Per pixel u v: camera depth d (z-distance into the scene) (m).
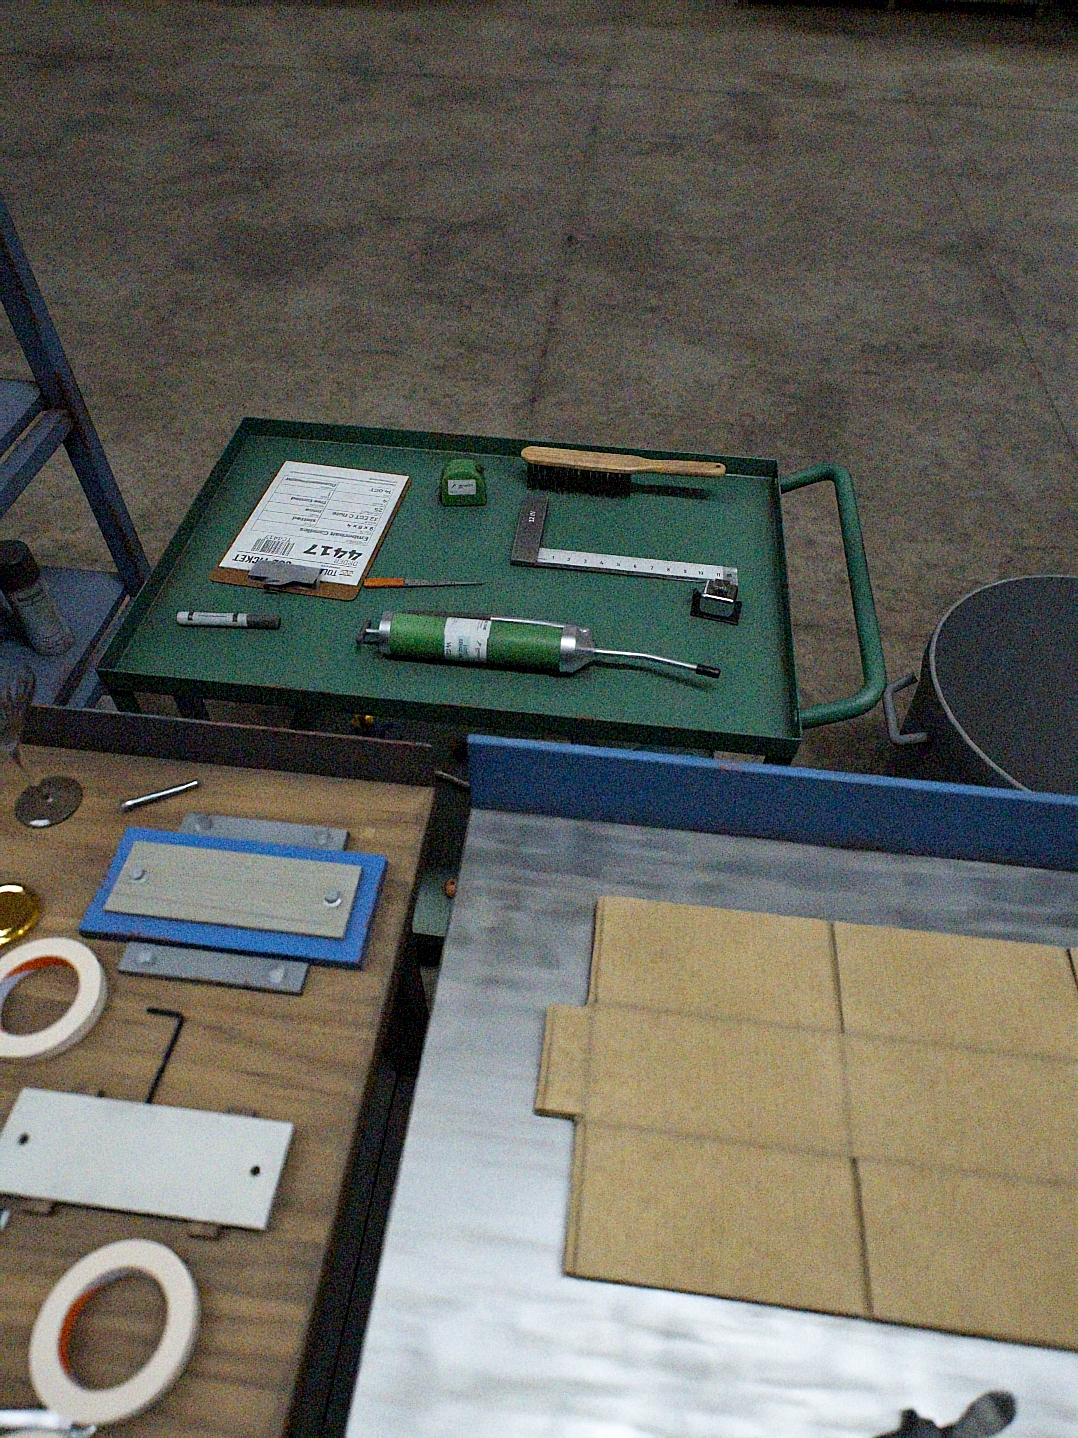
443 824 1.863
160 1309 0.707
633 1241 0.742
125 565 1.612
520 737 2.014
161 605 1.329
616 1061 0.836
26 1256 0.729
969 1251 0.741
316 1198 0.759
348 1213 1.342
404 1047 1.384
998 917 0.958
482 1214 0.771
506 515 1.477
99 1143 0.765
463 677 1.245
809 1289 0.722
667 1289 0.727
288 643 1.283
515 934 0.938
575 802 1.007
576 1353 0.709
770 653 1.283
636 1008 0.869
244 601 1.337
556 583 1.372
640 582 1.377
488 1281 0.739
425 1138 0.809
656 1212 0.756
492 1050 0.861
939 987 0.886
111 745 1.045
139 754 1.052
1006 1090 0.824
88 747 1.053
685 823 1.012
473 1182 0.787
